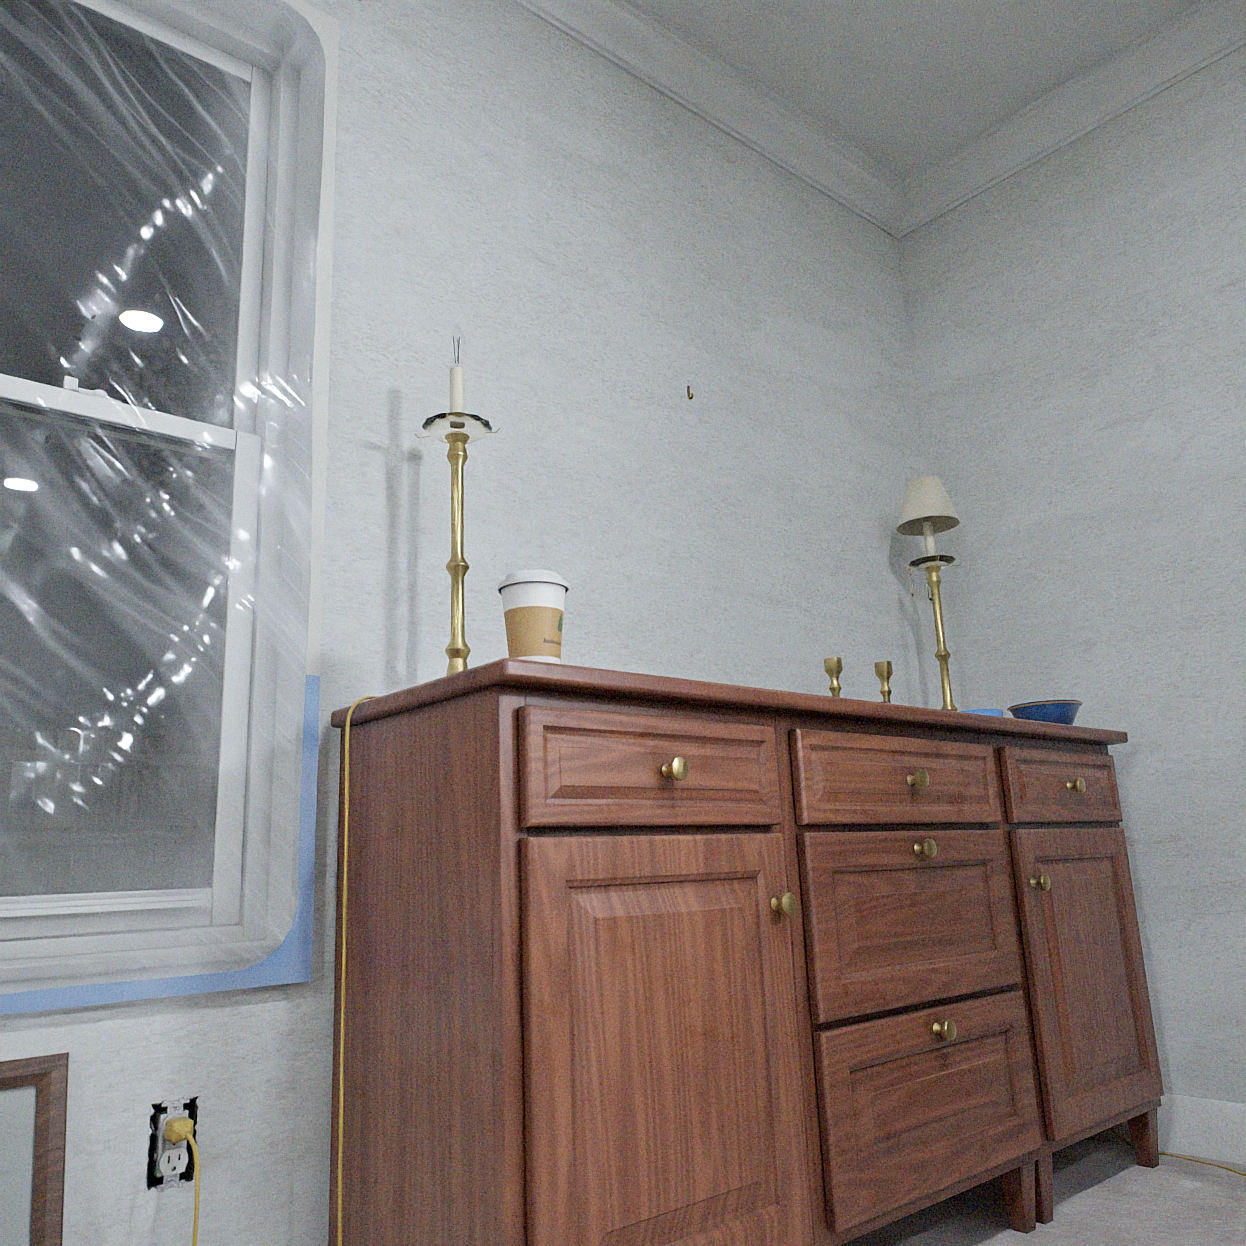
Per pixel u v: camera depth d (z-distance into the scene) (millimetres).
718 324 2323
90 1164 1205
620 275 2138
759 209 2525
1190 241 2325
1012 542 2567
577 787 1223
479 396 1825
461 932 1198
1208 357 2264
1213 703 2170
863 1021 1500
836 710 1553
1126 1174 1978
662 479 2096
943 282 2819
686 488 2138
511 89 2037
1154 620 2283
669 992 1251
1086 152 2544
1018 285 2642
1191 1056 2120
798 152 2626
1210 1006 2104
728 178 2465
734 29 2300
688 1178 1213
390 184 1791
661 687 1320
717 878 1348
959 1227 1736
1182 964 2154
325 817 1480
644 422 2095
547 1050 1121
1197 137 2342
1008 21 2310
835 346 2625
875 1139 1442
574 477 1936
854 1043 1453
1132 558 2336
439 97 1907
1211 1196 1836
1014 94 2534
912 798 1671
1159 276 2369
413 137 1847
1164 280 2359
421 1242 1182
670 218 2287
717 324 2321
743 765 1419
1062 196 2579
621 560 1973
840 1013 1447
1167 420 2315
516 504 1830
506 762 1188
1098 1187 1910
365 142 1774
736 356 2343
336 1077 1385
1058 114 2549
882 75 2454
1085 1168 2026
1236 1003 2070
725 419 2270
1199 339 2283
